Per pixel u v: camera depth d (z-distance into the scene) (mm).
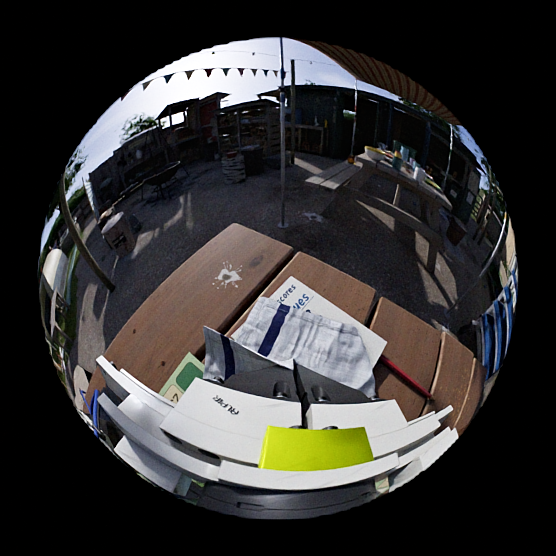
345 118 4316
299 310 200
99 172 1755
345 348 169
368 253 1328
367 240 1430
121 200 2822
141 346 176
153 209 1995
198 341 189
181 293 231
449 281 1134
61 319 739
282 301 210
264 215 1644
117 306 1016
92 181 1683
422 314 962
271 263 262
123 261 1347
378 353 163
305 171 2519
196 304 220
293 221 1576
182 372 160
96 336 808
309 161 2979
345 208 1761
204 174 2688
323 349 173
